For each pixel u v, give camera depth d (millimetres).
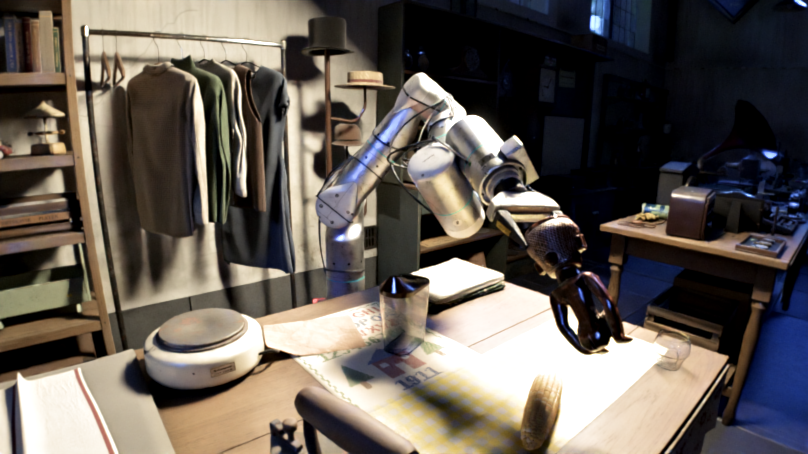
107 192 1874
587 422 605
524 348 823
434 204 888
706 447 1537
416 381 714
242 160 1815
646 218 2016
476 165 781
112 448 500
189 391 663
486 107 3157
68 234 1465
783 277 3485
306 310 984
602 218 4175
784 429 1589
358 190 1228
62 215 1467
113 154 1859
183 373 638
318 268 2713
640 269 3707
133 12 1777
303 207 2556
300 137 2451
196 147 1695
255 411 624
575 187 3831
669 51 5471
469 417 621
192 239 2176
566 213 3769
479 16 3155
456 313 981
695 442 677
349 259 1342
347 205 1226
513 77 3266
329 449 388
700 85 5339
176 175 1802
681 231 1693
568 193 3789
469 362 772
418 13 2632
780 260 1398
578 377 722
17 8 1392
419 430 592
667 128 5522
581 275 589
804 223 2045
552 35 3785
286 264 2097
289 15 2251
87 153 1787
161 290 2121
